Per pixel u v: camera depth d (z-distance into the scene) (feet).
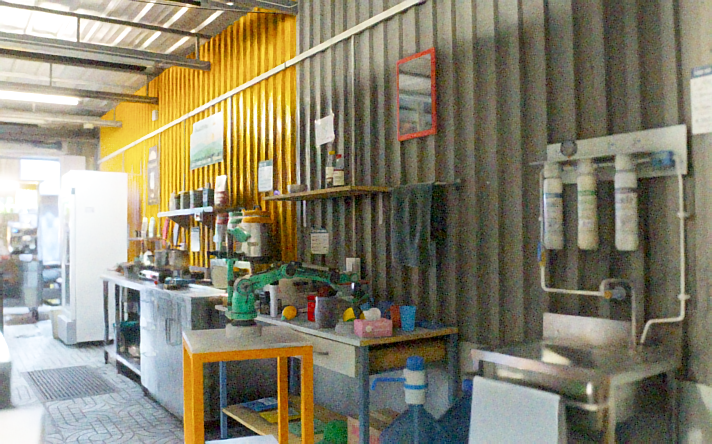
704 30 5.692
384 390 9.998
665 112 6.044
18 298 27.312
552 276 7.278
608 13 6.652
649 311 6.261
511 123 7.853
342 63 11.080
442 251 8.951
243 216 13.056
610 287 6.590
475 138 8.322
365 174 10.467
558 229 6.775
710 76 5.639
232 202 15.456
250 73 14.478
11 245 27.559
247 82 14.400
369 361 7.790
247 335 7.838
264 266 13.755
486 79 8.217
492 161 8.036
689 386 5.817
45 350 20.478
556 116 7.262
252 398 12.179
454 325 8.630
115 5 14.305
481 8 8.284
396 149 9.751
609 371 5.321
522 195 7.626
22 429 3.443
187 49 18.356
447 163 8.761
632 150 6.315
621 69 6.531
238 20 15.633
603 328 6.562
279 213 13.143
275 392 12.474
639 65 6.290
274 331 8.427
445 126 8.900
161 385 13.147
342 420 9.593
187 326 11.673
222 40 15.934
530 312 7.588
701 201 5.809
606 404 5.160
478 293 8.289
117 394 14.785
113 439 11.438
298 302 10.573
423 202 8.686
